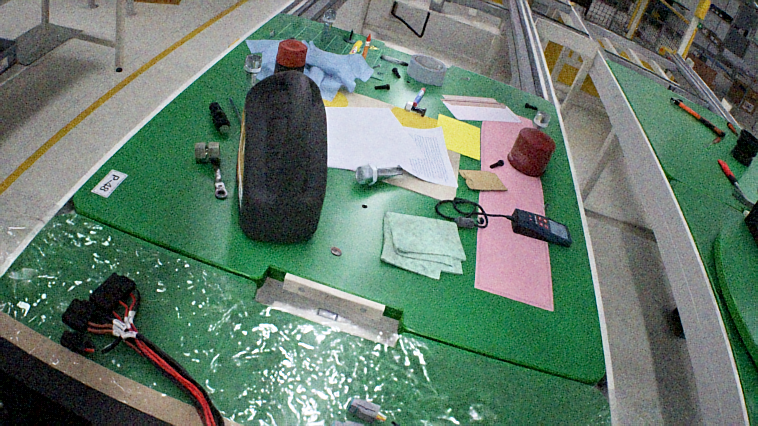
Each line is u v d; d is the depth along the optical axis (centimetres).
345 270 82.9
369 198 98.5
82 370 56.6
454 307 82.9
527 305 87.5
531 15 254.2
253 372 64.7
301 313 74.3
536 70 195.4
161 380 59.8
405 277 85.2
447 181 109.3
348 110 121.2
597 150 339.7
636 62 296.7
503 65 413.7
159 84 259.3
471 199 107.2
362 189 100.1
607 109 210.2
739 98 577.5
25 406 49.6
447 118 131.2
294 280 78.7
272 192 77.0
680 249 126.8
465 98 144.5
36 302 61.5
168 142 95.5
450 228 95.8
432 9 298.2
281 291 178.9
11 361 44.2
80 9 311.9
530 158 118.1
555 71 326.2
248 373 64.4
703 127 204.6
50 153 197.5
